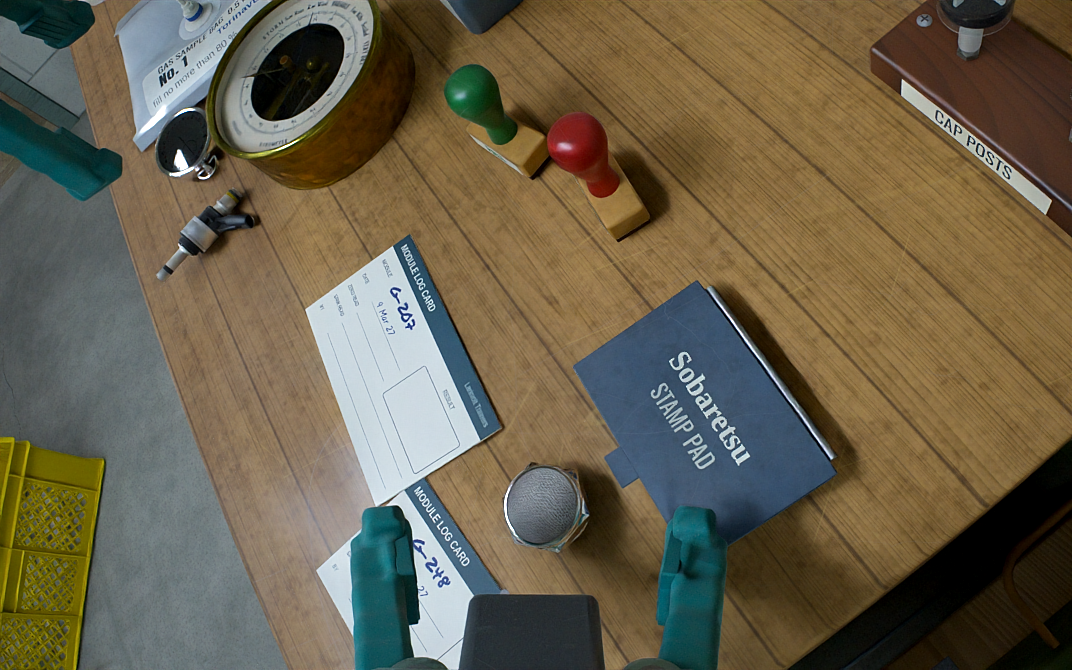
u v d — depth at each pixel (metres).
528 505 0.315
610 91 0.399
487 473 0.355
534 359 0.365
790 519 0.299
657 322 0.333
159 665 1.459
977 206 0.309
